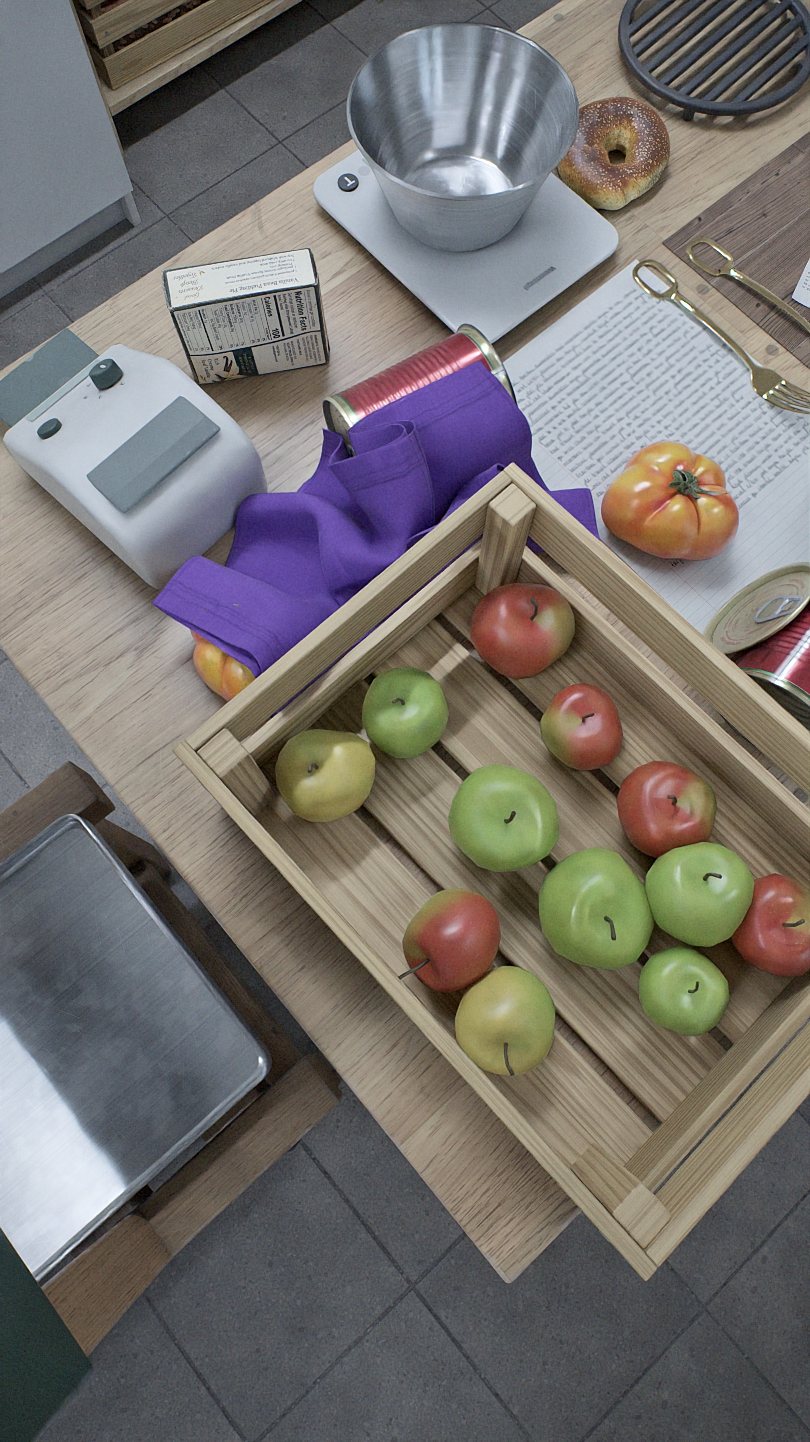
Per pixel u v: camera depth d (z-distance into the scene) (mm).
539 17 831
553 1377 1263
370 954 465
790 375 722
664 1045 566
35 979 930
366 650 593
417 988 575
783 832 595
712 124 796
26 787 1498
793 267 751
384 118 710
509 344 728
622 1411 1252
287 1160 1339
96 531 642
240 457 627
